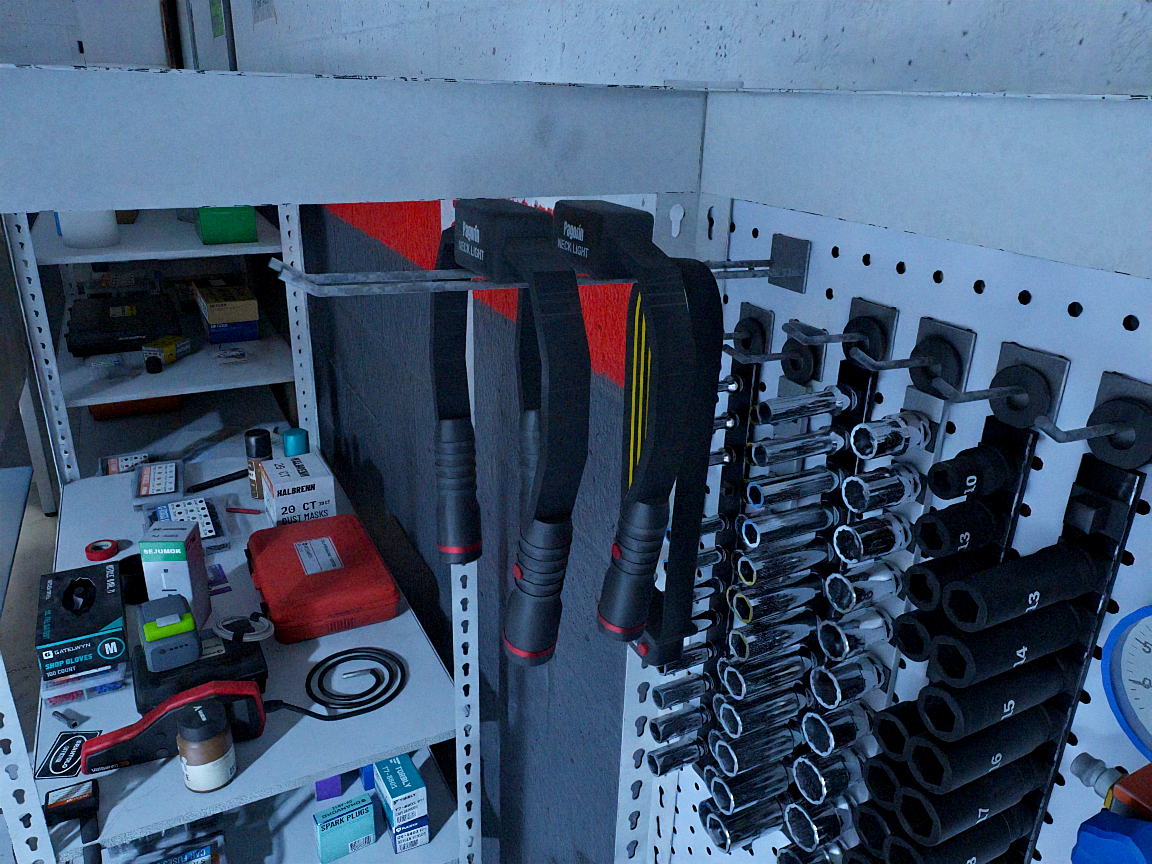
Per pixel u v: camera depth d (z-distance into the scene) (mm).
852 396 491
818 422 543
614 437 935
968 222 418
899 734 471
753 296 582
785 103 519
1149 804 315
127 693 1355
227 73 428
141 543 1426
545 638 460
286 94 467
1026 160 386
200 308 2623
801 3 595
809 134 505
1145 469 365
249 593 1630
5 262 3349
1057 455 401
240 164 468
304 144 479
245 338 2540
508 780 1456
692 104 583
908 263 462
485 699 1508
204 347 2473
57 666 1319
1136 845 298
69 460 2047
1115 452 367
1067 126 368
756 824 589
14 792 2310
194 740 1138
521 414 575
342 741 1270
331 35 1809
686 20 714
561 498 425
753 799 574
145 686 1268
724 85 571
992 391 394
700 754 702
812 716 518
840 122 482
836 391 489
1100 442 373
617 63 819
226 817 1463
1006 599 349
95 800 1127
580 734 1143
